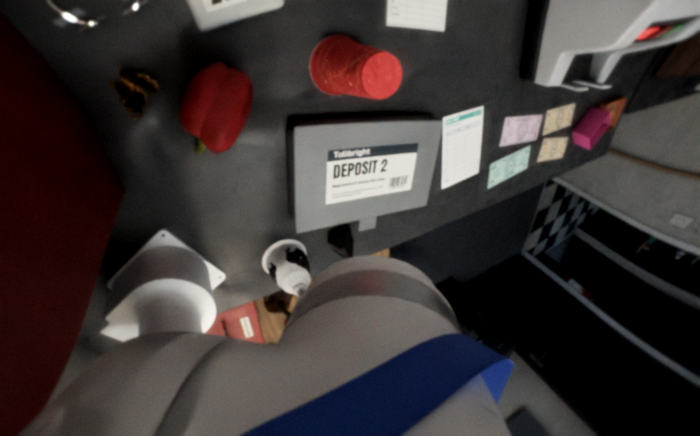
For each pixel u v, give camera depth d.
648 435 1.659
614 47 0.366
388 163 0.445
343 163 0.408
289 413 0.050
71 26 0.222
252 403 0.052
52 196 0.175
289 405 0.053
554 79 0.470
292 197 0.412
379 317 0.085
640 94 0.880
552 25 0.424
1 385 0.115
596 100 0.740
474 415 0.054
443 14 0.383
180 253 0.373
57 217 0.173
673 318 3.070
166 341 0.068
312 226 0.439
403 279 0.112
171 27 0.255
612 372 1.980
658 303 3.149
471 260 2.710
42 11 0.214
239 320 0.625
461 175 0.596
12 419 0.115
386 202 0.485
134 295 0.310
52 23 0.218
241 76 0.273
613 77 0.725
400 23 0.365
